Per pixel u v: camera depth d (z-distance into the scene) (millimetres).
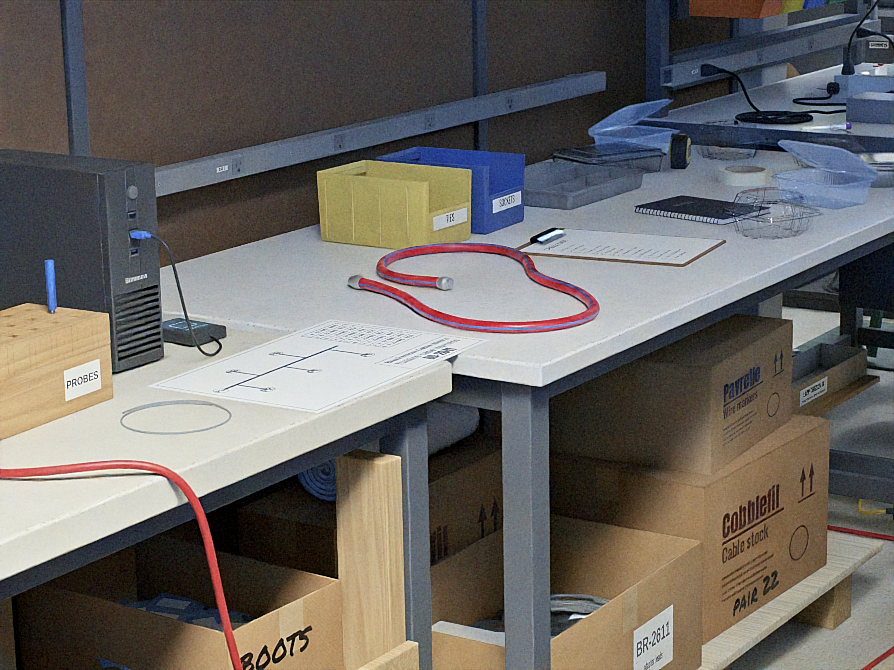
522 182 3922
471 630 3504
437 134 4394
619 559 3775
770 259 3578
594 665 3385
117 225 2885
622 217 3966
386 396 2840
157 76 3658
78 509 2367
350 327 3165
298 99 3993
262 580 3072
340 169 3830
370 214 3727
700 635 3714
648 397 3833
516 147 4656
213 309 3300
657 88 4904
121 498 2420
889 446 5448
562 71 4781
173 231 3740
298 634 2921
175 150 3720
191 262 3647
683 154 4461
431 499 3609
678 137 4478
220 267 3602
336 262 3623
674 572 3596
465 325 3128
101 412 2745
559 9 4739
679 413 3808
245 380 2882
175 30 3683
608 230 3848
